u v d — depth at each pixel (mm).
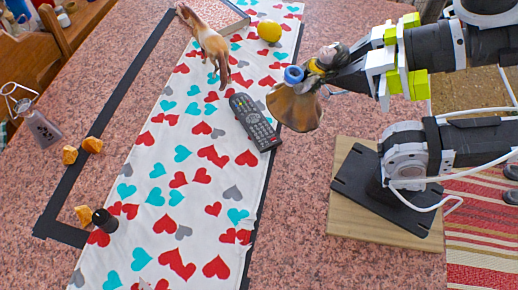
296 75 414
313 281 541
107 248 565
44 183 638
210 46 707
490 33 288
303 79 416
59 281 526
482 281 1261
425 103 777
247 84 803
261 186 644
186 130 721
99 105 763
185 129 722
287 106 437
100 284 527
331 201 612
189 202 622
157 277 539
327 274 547
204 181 649
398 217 583
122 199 623
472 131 457
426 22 1646
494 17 258
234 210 614
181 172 660
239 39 904
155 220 600
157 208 614
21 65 767
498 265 1298
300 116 437
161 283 534
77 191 631
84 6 1133
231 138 710
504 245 1350
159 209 613
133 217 600
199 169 664
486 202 1480
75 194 627
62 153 682
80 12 1111
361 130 727
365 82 342
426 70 323
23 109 623
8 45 702
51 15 811
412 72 330
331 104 770
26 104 631
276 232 591
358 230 579
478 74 2018
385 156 498
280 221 604
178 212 610
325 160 681
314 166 672
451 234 1391
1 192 622
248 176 657
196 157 681
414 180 465
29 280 522
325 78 405
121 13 986
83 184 640
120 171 659
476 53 302
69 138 706
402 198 526
